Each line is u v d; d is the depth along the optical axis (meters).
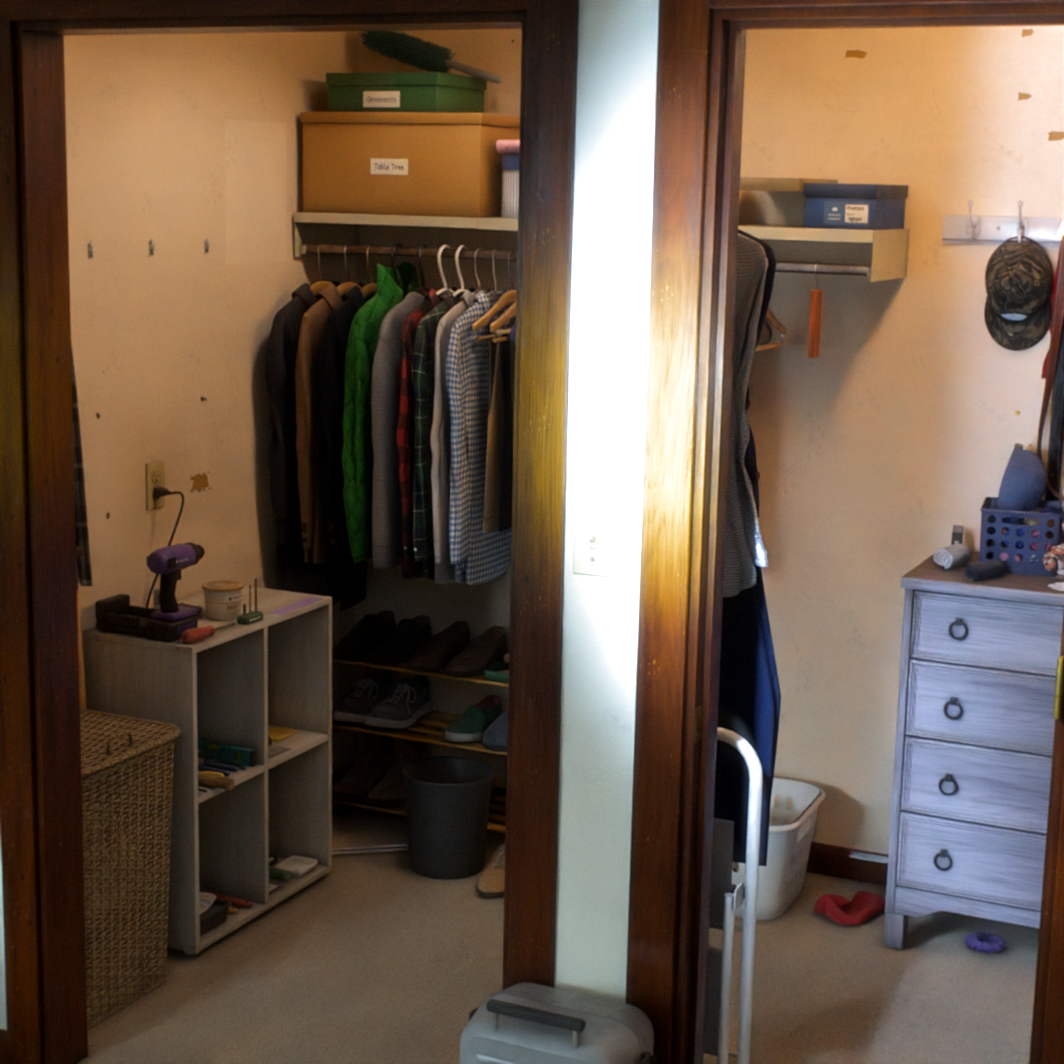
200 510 4.692
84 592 4.304
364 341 4.707
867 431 4.709
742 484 3.196
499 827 5.041
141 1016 4.017
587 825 3.115
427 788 4.786
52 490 3.552
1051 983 2.803
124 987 4.050
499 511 4.714
